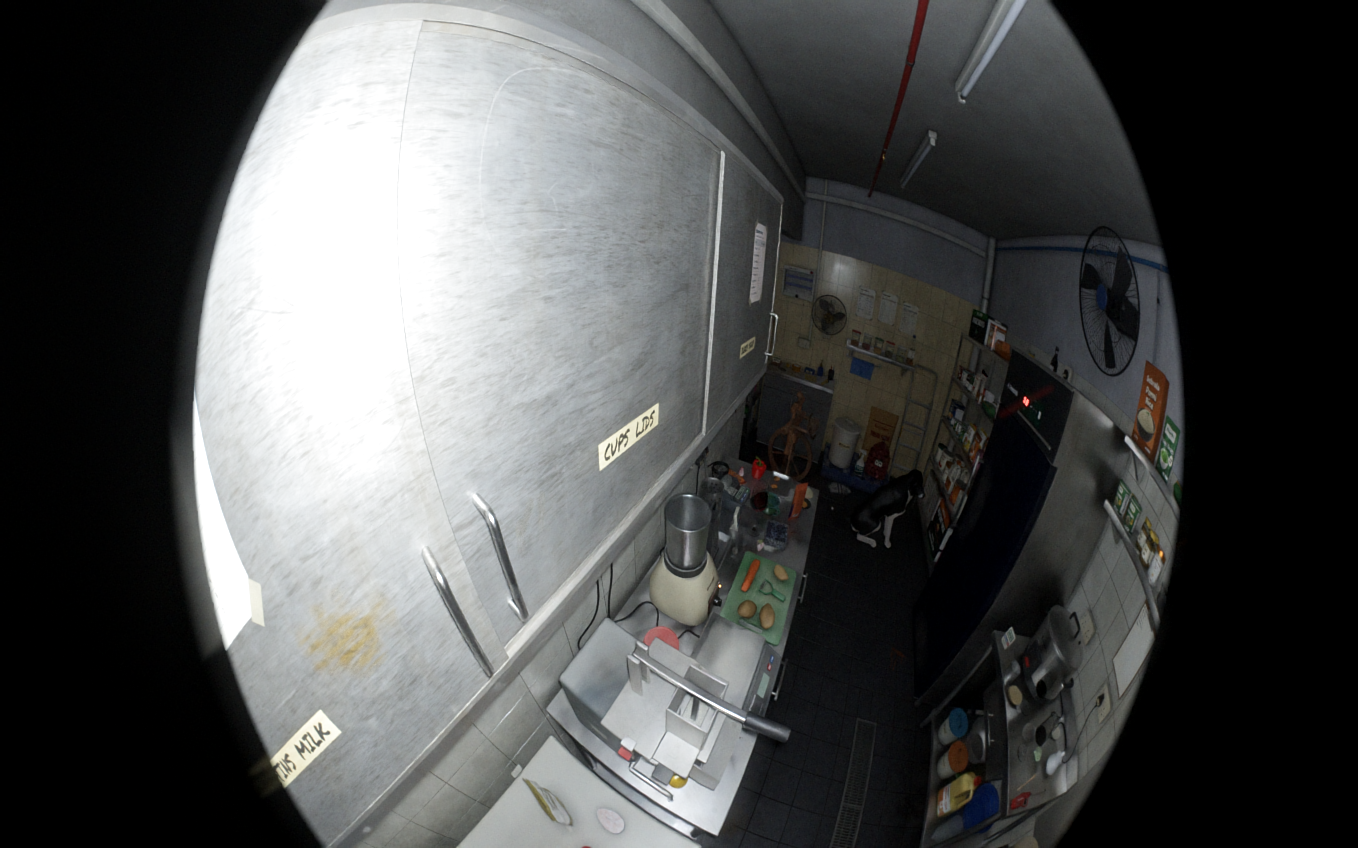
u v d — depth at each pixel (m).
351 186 0.084
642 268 0.450
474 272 0.221
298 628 0.065
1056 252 0.949
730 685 0.826
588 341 0.385
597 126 0.291
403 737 0.153
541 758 0.657
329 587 0.106
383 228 0.122
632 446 0.539
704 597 1.064
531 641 0.350
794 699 1.596
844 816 0.992
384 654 0.153
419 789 0.305
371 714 0.122
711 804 0.603
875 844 0.745
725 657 0.903
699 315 0.669
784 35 0.830
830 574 2.417
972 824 0.452
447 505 0.239
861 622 2.014
